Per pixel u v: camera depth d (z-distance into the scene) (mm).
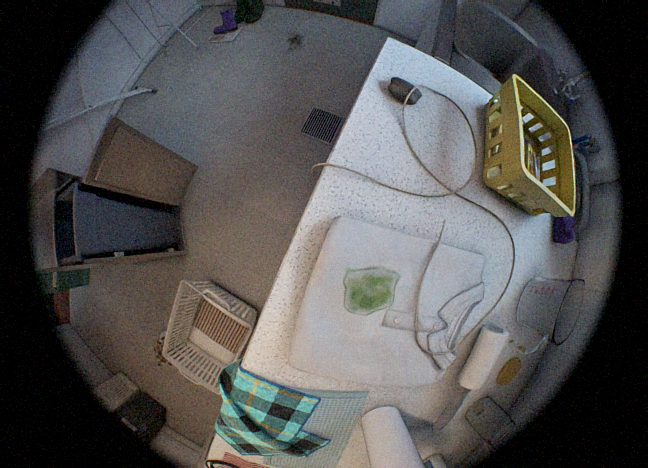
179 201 1120
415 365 235
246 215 1166
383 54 298
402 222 271
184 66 1276
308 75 1260
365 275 250
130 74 1161
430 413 236
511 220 274
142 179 734
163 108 1234
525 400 203
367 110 285
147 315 1079
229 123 1219
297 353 229
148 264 1120
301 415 232
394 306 246
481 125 289
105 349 1001
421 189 276
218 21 1337
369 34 1316
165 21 1133
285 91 1245
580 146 247
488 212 274
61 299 1014
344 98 1244
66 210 476
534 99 205
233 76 1258
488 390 238
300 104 1235
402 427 180
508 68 516
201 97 1240
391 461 119
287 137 1212
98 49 682
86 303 1044
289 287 261
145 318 1075
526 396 208
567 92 265
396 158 279
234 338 1080
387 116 285
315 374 226
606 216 192
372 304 241
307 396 236
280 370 248
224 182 1182
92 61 693
